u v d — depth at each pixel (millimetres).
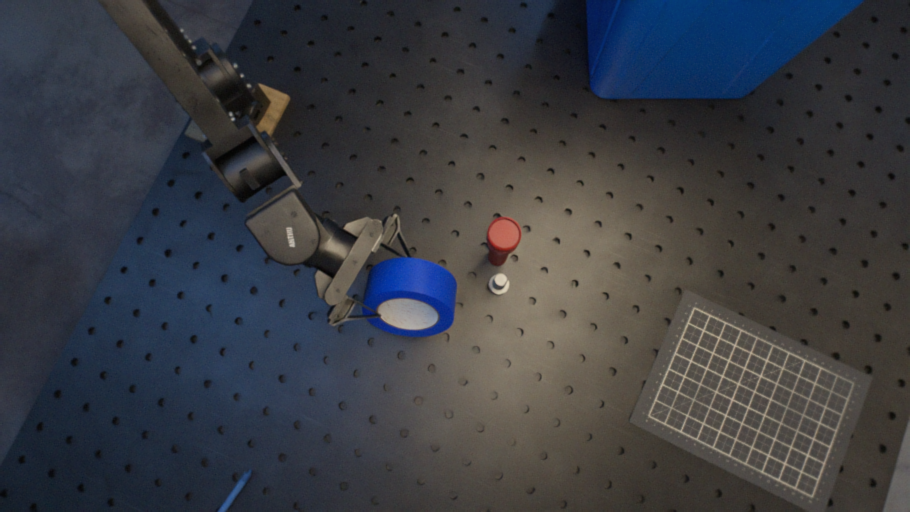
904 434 874
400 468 870
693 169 952
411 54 992
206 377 896
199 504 863
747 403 882
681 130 964
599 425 879
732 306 911
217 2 1900
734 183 947
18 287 1733
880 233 930
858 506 856
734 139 960
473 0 1010
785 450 869
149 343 906
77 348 906
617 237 932
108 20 1891
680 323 904
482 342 903
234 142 650
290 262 627
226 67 779
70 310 1720
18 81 1854
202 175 956
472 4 1008
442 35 1006
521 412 884
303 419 884
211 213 944
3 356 1697
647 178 962
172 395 892
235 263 928
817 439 871
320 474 869
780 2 695
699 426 876
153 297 919
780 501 858
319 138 966
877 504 856
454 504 860
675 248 928
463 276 922
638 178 949
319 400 889
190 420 885
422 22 1003
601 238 932
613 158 956
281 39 999
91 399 892
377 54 993
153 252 933
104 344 907
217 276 925
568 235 933
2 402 1673
